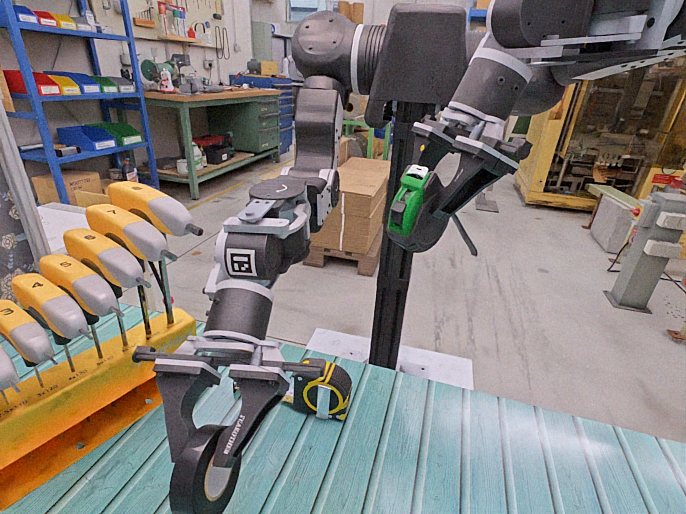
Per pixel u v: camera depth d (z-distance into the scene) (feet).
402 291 2.414
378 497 1.393
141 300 1.597
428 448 1.588
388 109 2.245
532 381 5.435
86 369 1.482
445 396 1.850
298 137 1.920
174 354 1.115
